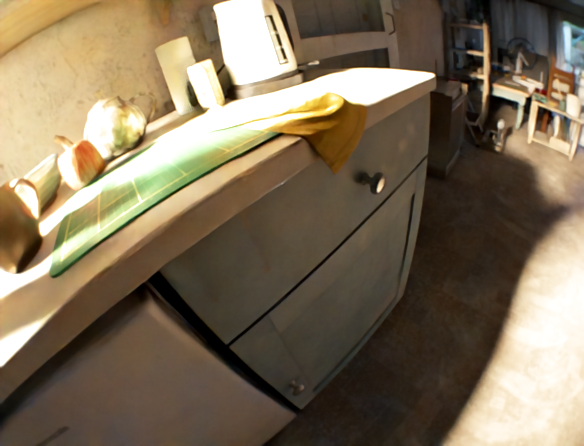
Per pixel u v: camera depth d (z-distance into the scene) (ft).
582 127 3.779
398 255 2.210
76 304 0.466
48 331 0.419
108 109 1.124
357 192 1.204
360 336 2.493
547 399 1.362
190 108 1.705
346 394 2.524
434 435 1.806
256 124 0.937
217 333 0.924
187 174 0.743
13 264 0.575
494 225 3.701
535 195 3.857
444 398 2.094
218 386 1.078
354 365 2.780
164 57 1.419
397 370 2.568
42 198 1.001
